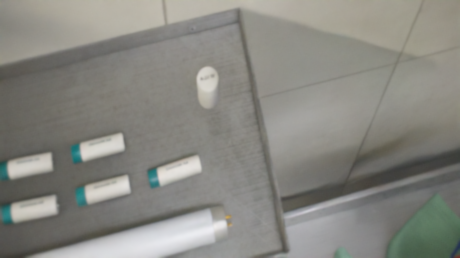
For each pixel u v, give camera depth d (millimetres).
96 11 598
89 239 600
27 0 561
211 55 657
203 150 627
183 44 660
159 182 605
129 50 657
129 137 630
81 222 604
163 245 576
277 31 708
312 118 927
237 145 629
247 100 643
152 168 621
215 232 581
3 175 604
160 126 634
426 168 1268
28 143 627
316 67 801
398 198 1141
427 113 1025
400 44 807
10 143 626
